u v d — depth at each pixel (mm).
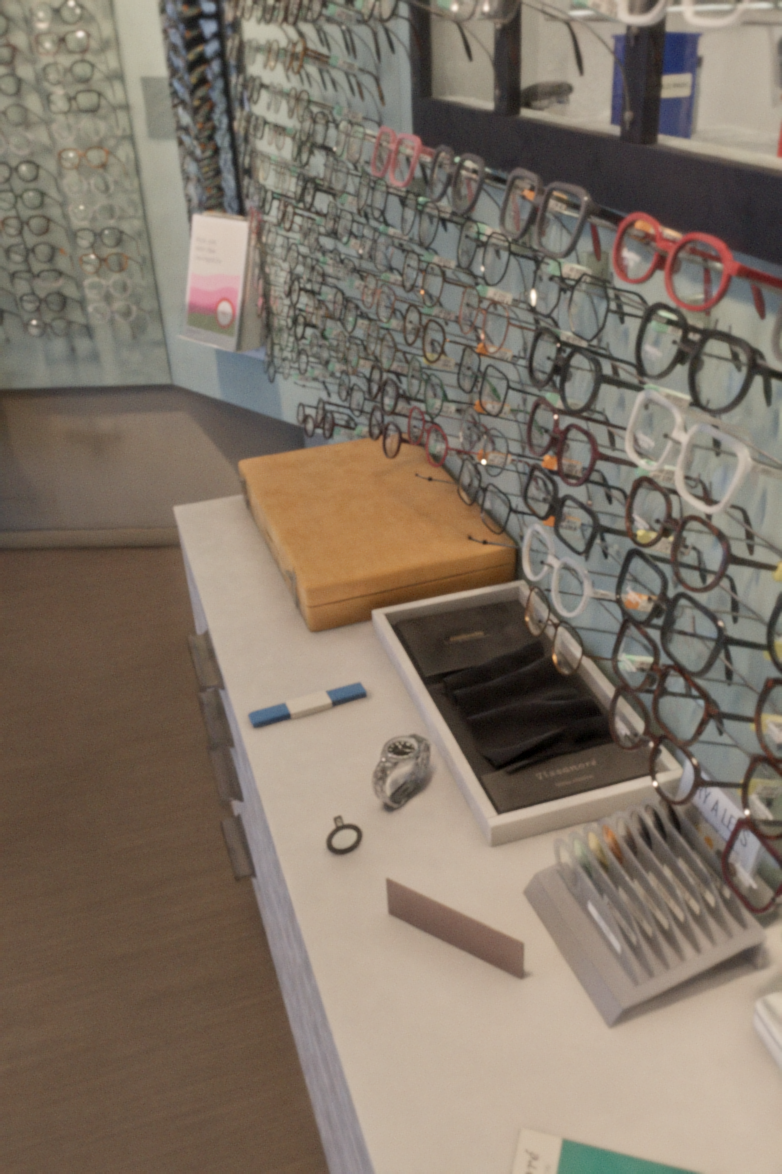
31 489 3132
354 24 1451
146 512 3151
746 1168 699
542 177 1030
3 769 2291
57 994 1756
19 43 2436
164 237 2615
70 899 1945
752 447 744
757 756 671
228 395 2705
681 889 848
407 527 1416
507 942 832
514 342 1246
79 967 1805
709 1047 782
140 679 2572
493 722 1104
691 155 782
